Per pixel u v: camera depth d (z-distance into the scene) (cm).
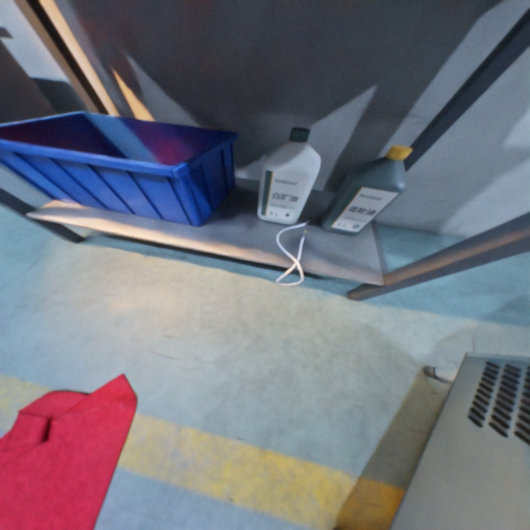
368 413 40.9
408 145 57.8
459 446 27.4
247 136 66.1
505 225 24.2
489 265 77.3
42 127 50.8
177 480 32.6
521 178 59.6
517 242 22.9
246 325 52.6
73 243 69.7
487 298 65.3
